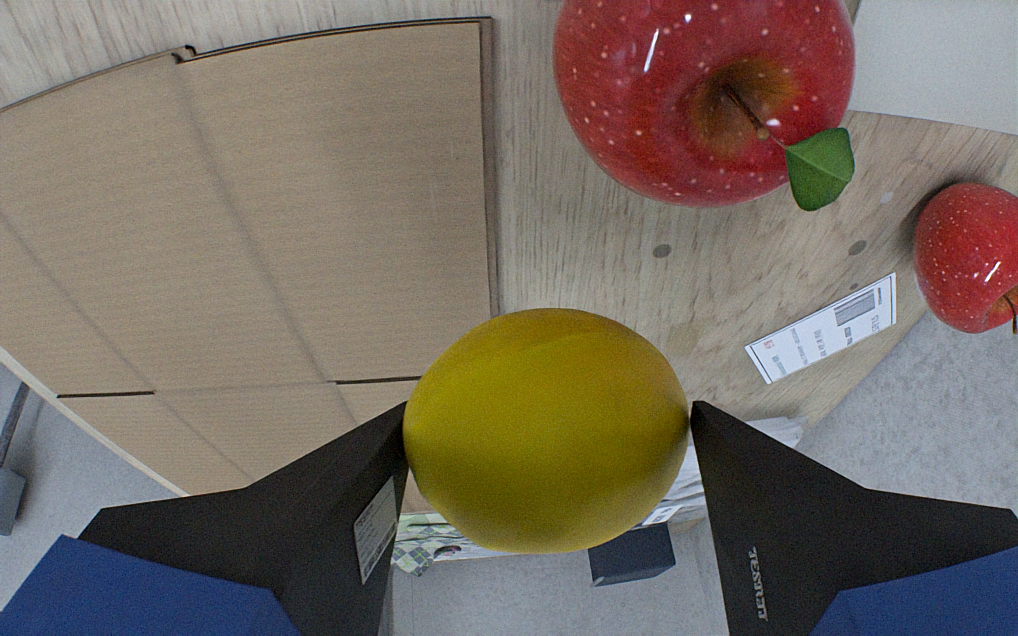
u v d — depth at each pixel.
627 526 0.093
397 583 0.780
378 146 0.160
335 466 0.074
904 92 0.162
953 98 0.163
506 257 0.223
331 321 0.232
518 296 0.246
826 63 0.086
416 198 0.181
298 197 0.171
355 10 0.126
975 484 0.273
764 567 0.061
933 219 0.200
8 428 0.787
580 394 0.080
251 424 0.307
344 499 0.066
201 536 0.052
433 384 0.083
